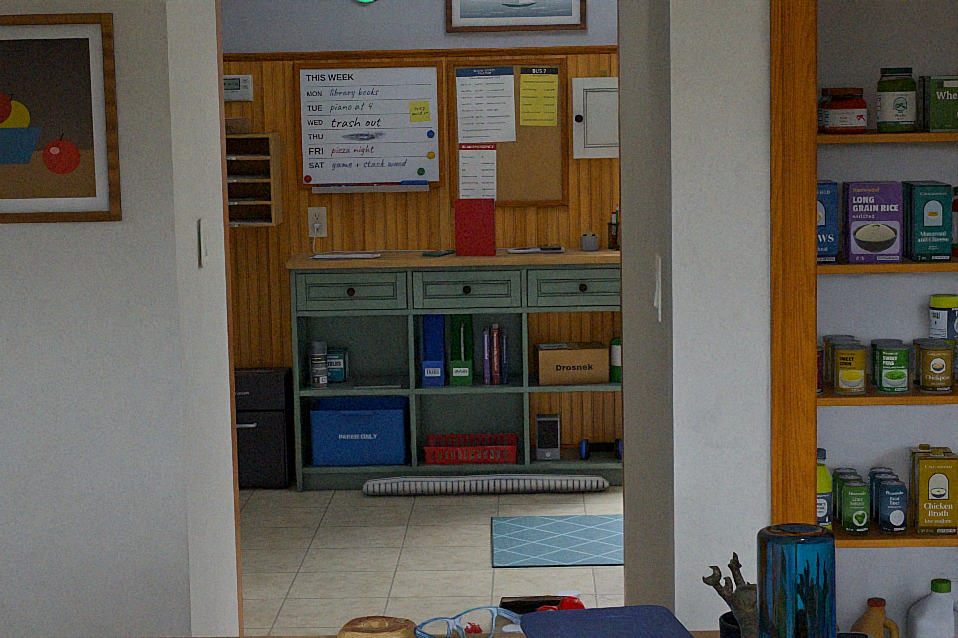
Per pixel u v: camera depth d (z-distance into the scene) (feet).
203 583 14.802
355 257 23.491
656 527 11.963
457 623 6.910
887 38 15.724
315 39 24.176
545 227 24.360
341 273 23.376
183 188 14.243
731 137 10.121
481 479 23.340
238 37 24.197
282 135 24.298
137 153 13.826
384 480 23.384
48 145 13.777
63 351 14.021
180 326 14.027
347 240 24.444
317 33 24.166
